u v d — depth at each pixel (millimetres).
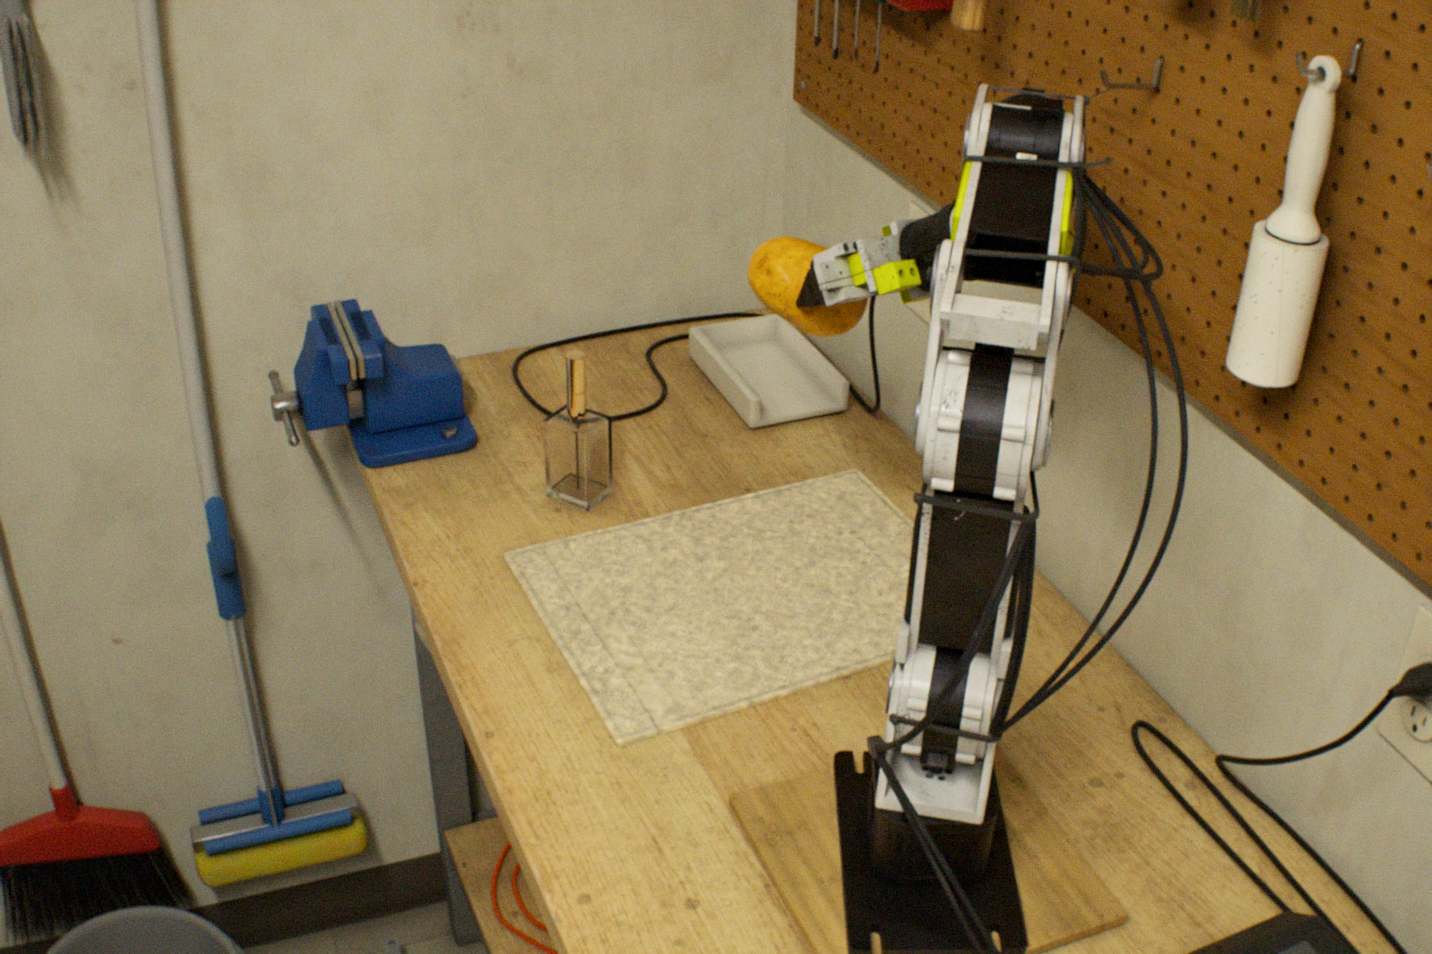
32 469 1672
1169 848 1159
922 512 979
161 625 1840
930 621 1030
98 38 1475
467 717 1275
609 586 1431
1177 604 1285
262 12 1534
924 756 1070
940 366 918
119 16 1473
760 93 1817
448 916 2228
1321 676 1121
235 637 1809
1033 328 868
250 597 1873
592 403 1732
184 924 1873
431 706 1940
